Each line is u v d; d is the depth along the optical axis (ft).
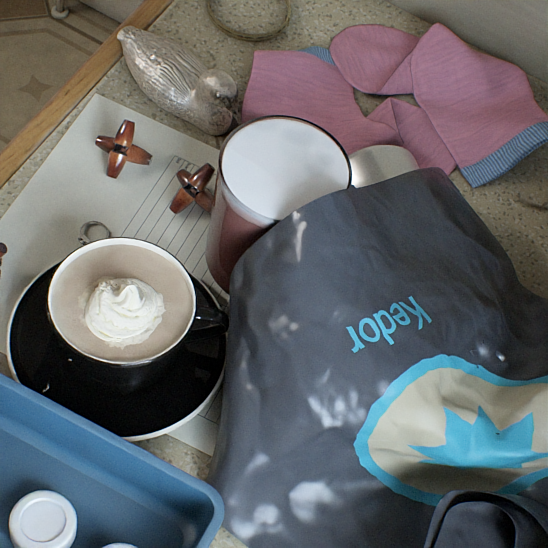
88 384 2.371
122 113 2.773
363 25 3.034
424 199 2.477
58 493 2.197
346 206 2.243
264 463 2.224
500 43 3.018
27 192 2.616
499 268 2.515
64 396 2.338
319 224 2.206
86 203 2.624
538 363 2.355
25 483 2.253
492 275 2.481
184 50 2.796
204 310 2.321
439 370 2.212
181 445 2.355
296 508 2.300
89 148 2.705
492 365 2.327
